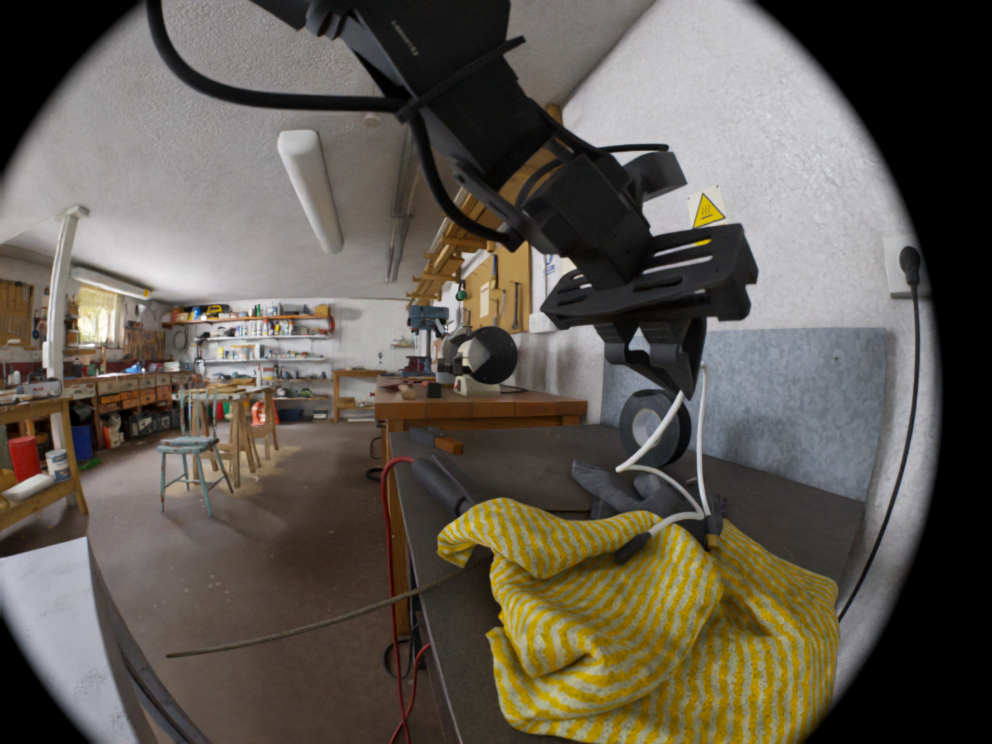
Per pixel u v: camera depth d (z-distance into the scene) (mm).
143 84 420
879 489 144
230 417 2294
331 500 1985
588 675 81
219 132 882
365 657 771
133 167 840
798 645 56
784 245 300
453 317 2749
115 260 1907
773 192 289
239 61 539
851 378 200
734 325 441
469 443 627
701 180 443
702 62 295
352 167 1412
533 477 430
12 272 878
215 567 1064
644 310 139
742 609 109
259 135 993
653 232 623
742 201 362
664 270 119
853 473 187
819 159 171
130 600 663
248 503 1766
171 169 1004
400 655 796
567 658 99
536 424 924
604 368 834
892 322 126
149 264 2265
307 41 545
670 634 102
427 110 91
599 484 341
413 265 3324
